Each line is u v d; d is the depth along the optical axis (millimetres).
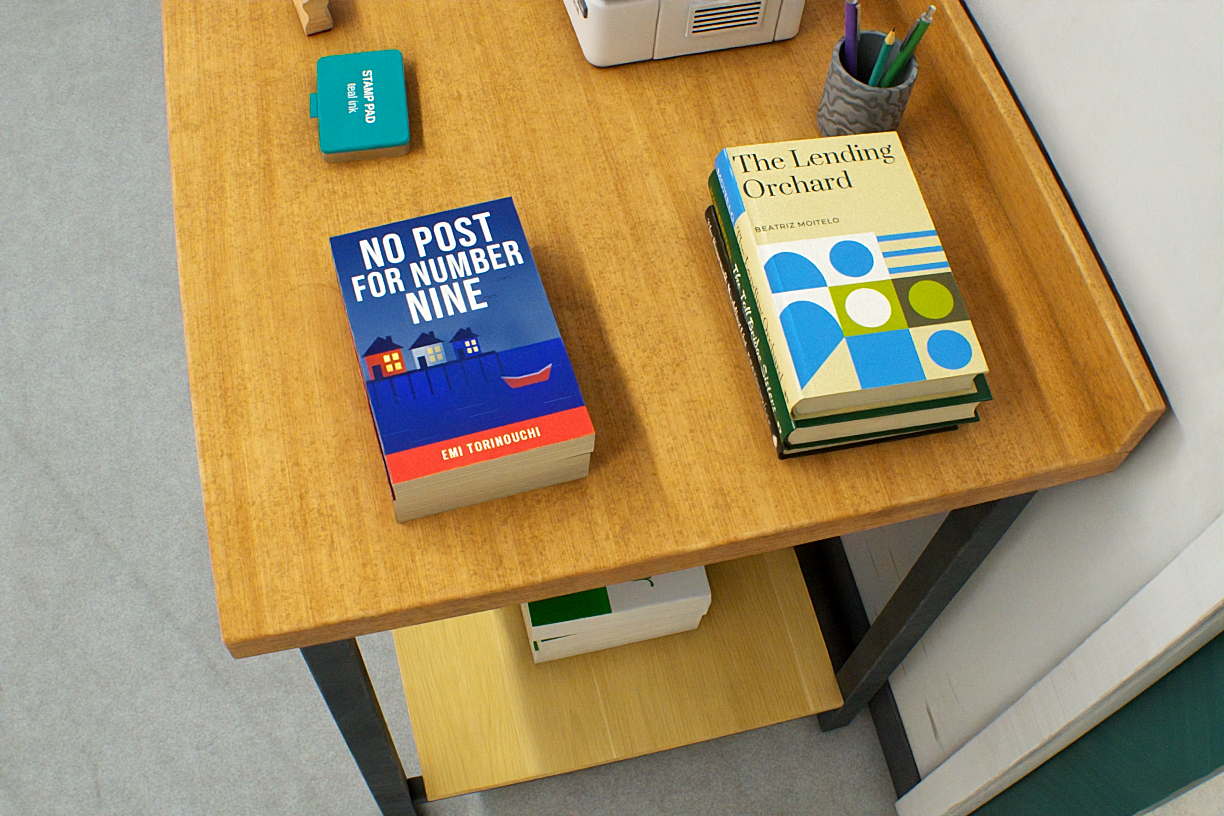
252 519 943
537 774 1604
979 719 1468
